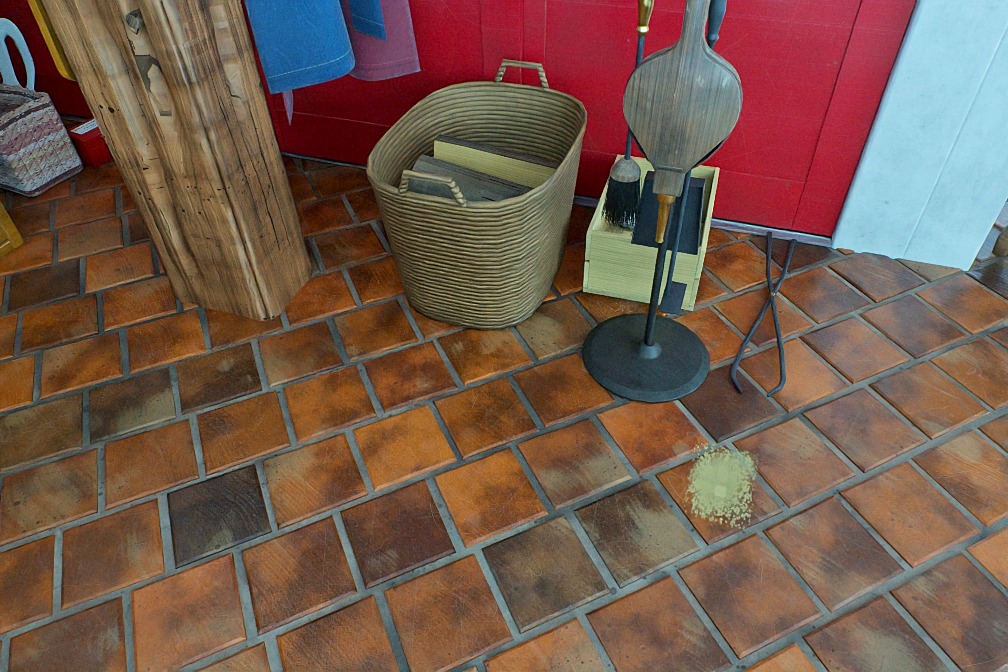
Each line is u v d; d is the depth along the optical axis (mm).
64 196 1895
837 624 986
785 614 998
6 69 1910
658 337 1401
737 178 1650
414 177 1173
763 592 1024
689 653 962
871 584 1031
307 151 2004
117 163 1330
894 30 1345
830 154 1540
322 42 1235
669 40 1501
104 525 1130
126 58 1138
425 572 1063
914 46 1328
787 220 1677
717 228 1718
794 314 1478
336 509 1149
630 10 1487
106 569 1073
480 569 1061
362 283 1583
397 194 1230
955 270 1578
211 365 1397
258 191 1357
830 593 1022
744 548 1077
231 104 1236
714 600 1016
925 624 984
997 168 1419
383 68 1523
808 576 1042
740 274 1581
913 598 1012
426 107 1511
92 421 1294
